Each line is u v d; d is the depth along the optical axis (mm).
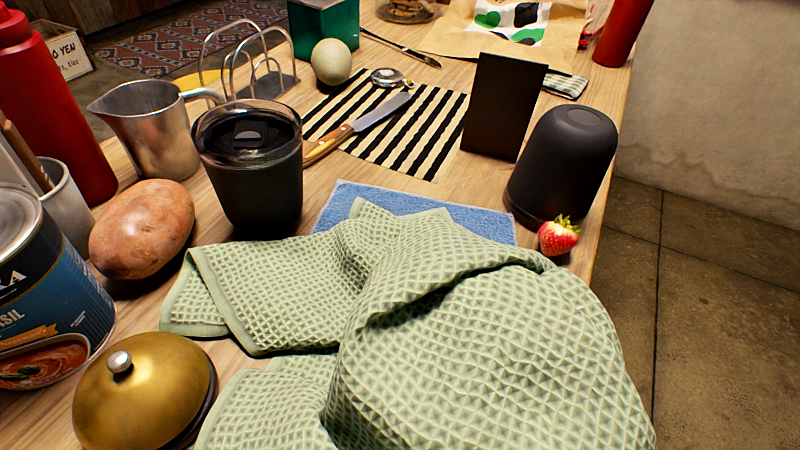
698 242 1719
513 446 165
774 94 1546
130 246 318
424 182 463
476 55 692
